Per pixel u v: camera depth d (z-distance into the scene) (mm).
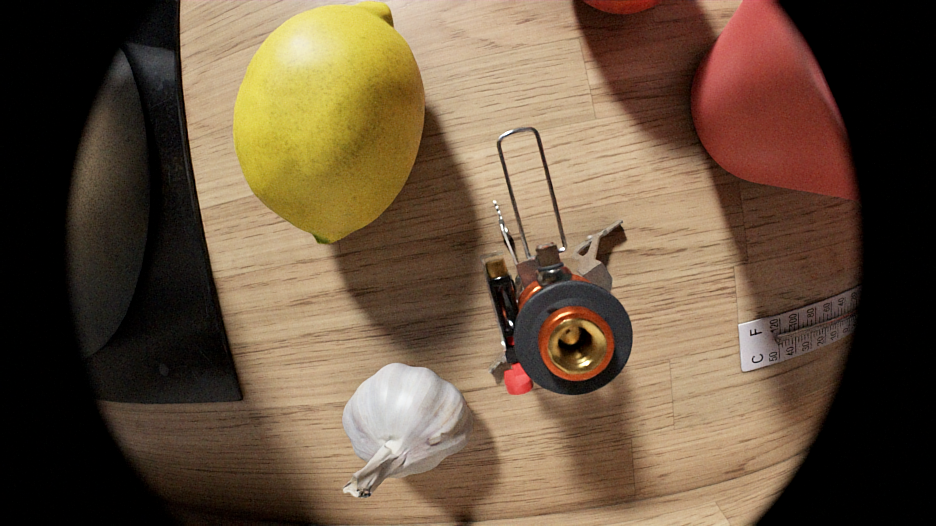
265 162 114
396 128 124
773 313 164
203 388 199
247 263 191
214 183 189
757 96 99
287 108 108
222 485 210
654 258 168
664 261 168
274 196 122
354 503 199
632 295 171
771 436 169
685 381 172
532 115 168
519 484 186
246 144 116
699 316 168
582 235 171
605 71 163
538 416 182
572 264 173
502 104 169
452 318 182
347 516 201
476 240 177
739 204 161
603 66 163
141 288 197
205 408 205
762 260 162
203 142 188
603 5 140
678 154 163
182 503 218
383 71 116
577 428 180
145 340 201
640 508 173
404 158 133
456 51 169
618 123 164
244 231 190
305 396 195
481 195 174
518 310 113
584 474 182
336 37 110
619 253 170
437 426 146
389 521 198
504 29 166
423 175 176
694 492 173
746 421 170
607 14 160
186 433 209
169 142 186
